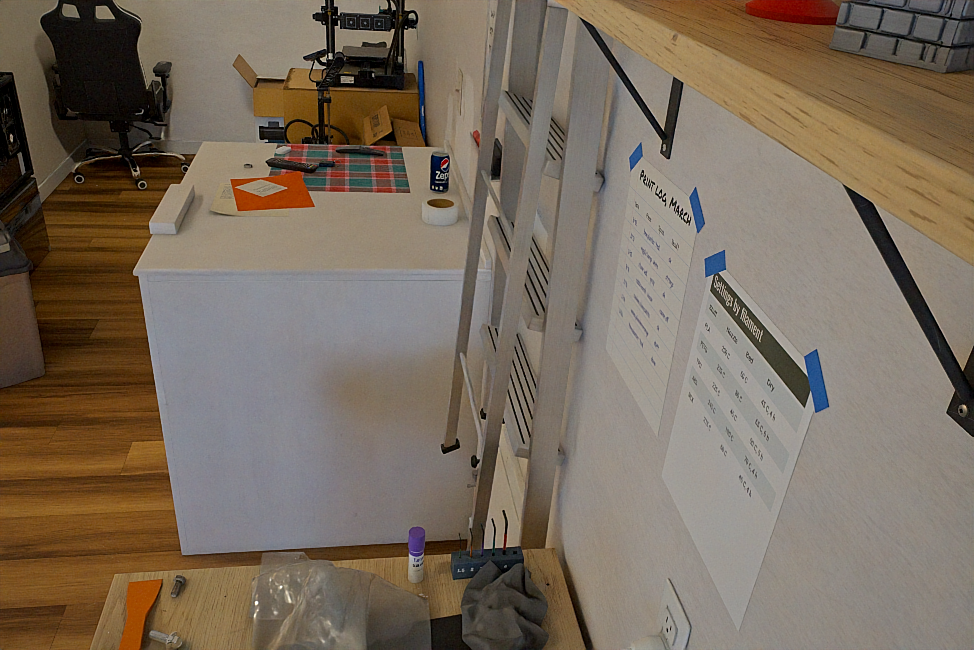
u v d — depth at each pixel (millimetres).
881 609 539
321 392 2154
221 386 2099
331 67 3510
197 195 2360
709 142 790
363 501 2357
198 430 2154
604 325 1131
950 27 309
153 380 3127
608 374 1116
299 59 5360
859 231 557
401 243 2156
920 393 499
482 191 1510
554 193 1404
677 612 872
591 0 489
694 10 437
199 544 2343
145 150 5484
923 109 254
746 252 718
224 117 5469
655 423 941
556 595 1272
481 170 1490
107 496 2547
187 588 1234
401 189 2524
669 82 888
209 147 2762
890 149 219
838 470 585
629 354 1027
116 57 4473
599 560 1170
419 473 2337
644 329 973
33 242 3850
